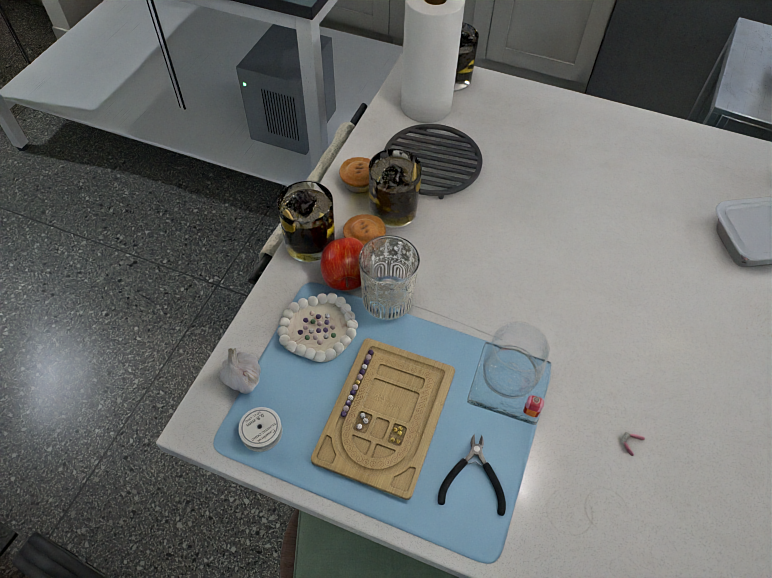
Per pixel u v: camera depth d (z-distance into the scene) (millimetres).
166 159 2421
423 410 855
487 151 1162
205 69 2370
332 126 2195
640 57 2293
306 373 896
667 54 2246
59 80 2324
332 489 803
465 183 1090
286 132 2059
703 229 1061
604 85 2435
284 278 992
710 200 1099
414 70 1118
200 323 2002
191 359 1928
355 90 2309
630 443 843
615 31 2254
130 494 1692
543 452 835
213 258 2151
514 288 986
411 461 814
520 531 777
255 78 1920
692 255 1028
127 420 1812
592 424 858
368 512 787
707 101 1742
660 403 877
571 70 2452
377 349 911
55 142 2469
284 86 1901
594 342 932
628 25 2219
